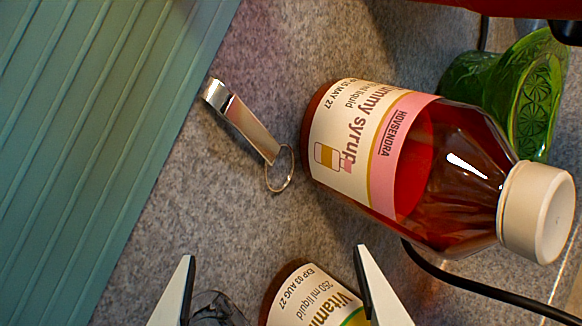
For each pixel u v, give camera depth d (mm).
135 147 228
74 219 216
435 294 411
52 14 196
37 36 194
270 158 272
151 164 234
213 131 255
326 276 287
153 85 228
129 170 228
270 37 267
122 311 242
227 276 279
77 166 213
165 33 227
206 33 239
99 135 216
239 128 250
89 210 220
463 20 376
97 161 218
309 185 306
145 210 240
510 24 420
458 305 394
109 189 223
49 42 197
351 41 306
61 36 199
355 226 341
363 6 307
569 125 387
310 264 300
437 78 369
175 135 240
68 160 210
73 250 219
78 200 216
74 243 218
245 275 287
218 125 257
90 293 227
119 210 229
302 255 314
